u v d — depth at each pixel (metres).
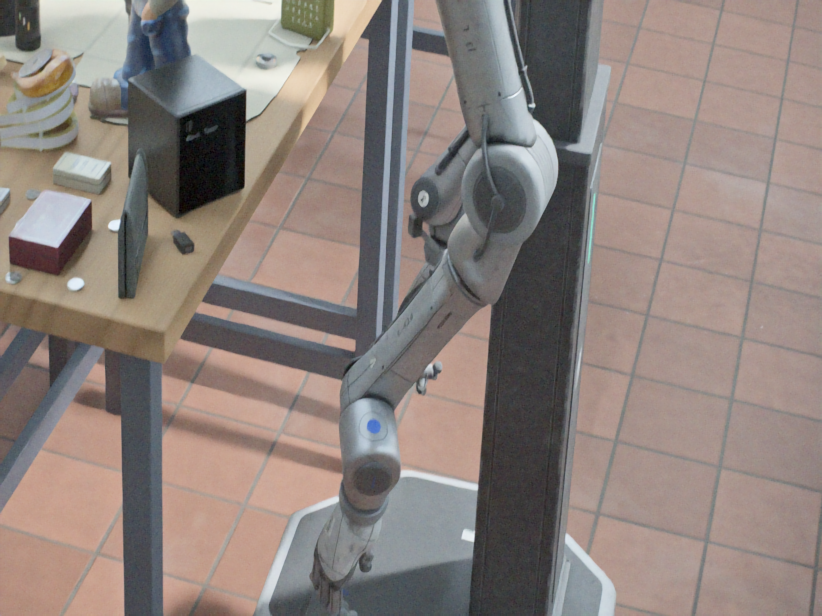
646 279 4.171
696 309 4.092
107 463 3.526
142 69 2.520
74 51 2.682
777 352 3.986
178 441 3.595
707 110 4.824
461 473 3.587
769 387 3.883
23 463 3.192
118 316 2.180
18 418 3.609
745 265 4.249
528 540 2.660
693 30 5.191
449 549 2.956
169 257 2.286
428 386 3.797
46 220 2.265
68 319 2.194
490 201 2.265
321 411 3.705
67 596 3.232
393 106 3.393
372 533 2.490
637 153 4.618
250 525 3.421
